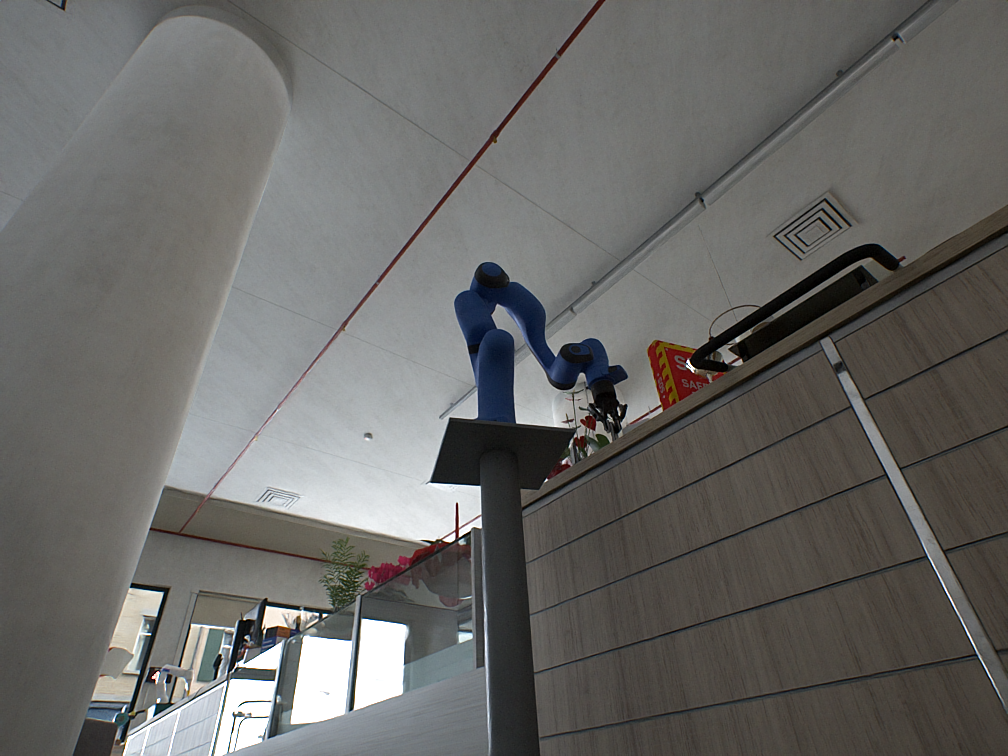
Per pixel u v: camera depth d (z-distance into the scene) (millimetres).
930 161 4739
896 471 1066
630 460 1607
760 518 1246
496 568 1358
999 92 4296
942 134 4548
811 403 1244
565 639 1570
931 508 1004
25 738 1526
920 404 1074
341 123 4197
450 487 8868
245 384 6580
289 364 6341
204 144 2879
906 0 3755
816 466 1189
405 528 10083
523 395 7069
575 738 1432
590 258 5366
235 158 3048
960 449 1000
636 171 4656
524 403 7208
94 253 2222
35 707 1565
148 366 2189
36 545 1674
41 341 1946
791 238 5273
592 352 1875
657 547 1434
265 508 9143
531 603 1726
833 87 4045
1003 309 1021
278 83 3703
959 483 984
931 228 5312
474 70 3952
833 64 4060
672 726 1242
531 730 1169
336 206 4757
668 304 5923
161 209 2514
